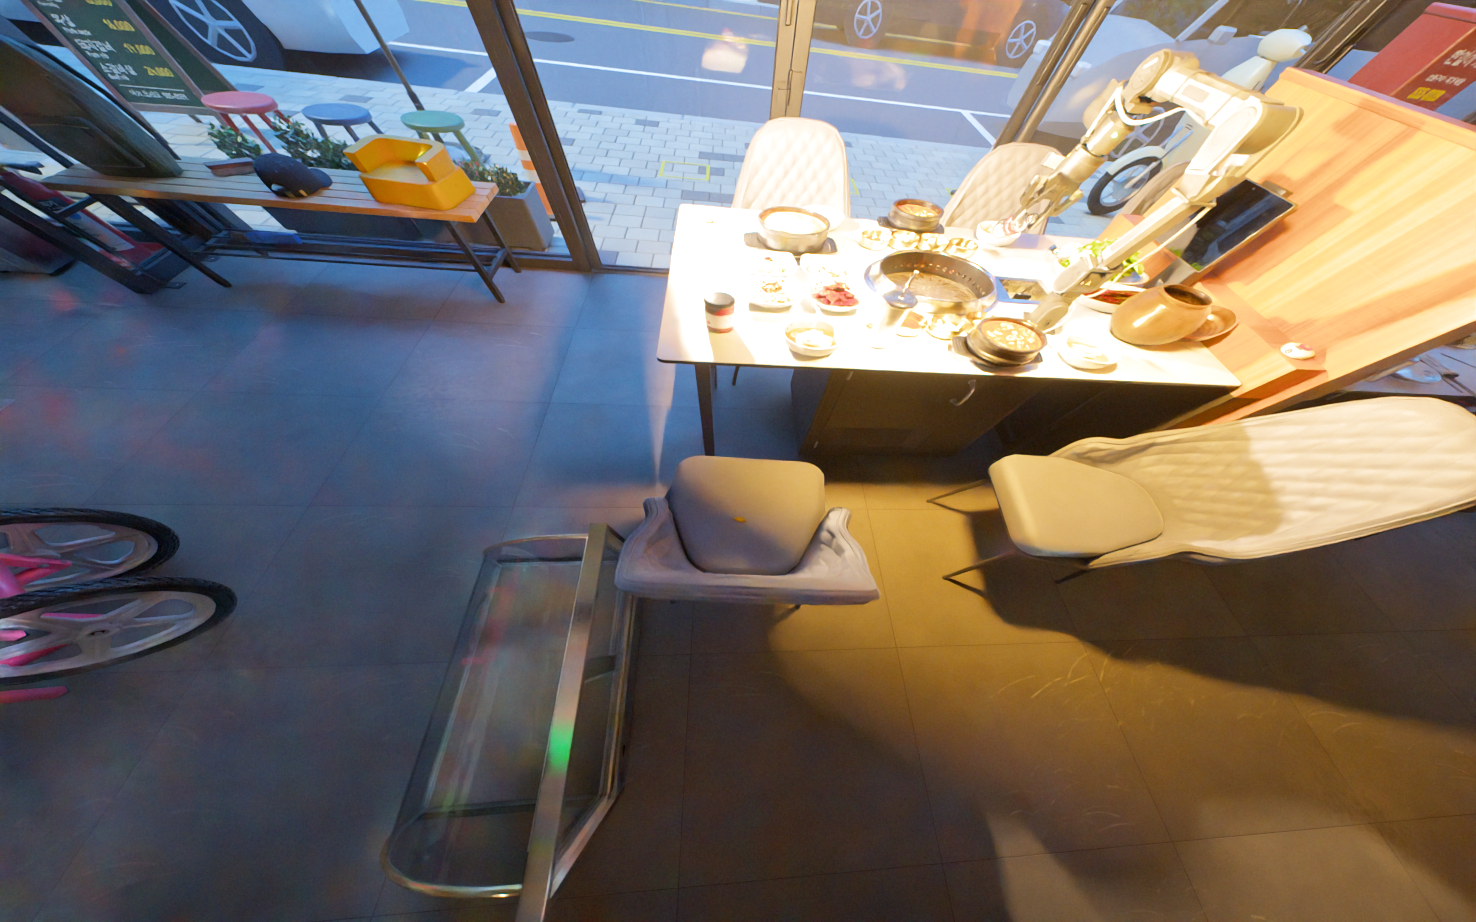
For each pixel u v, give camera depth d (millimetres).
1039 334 803
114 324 1579
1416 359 893
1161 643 1271
